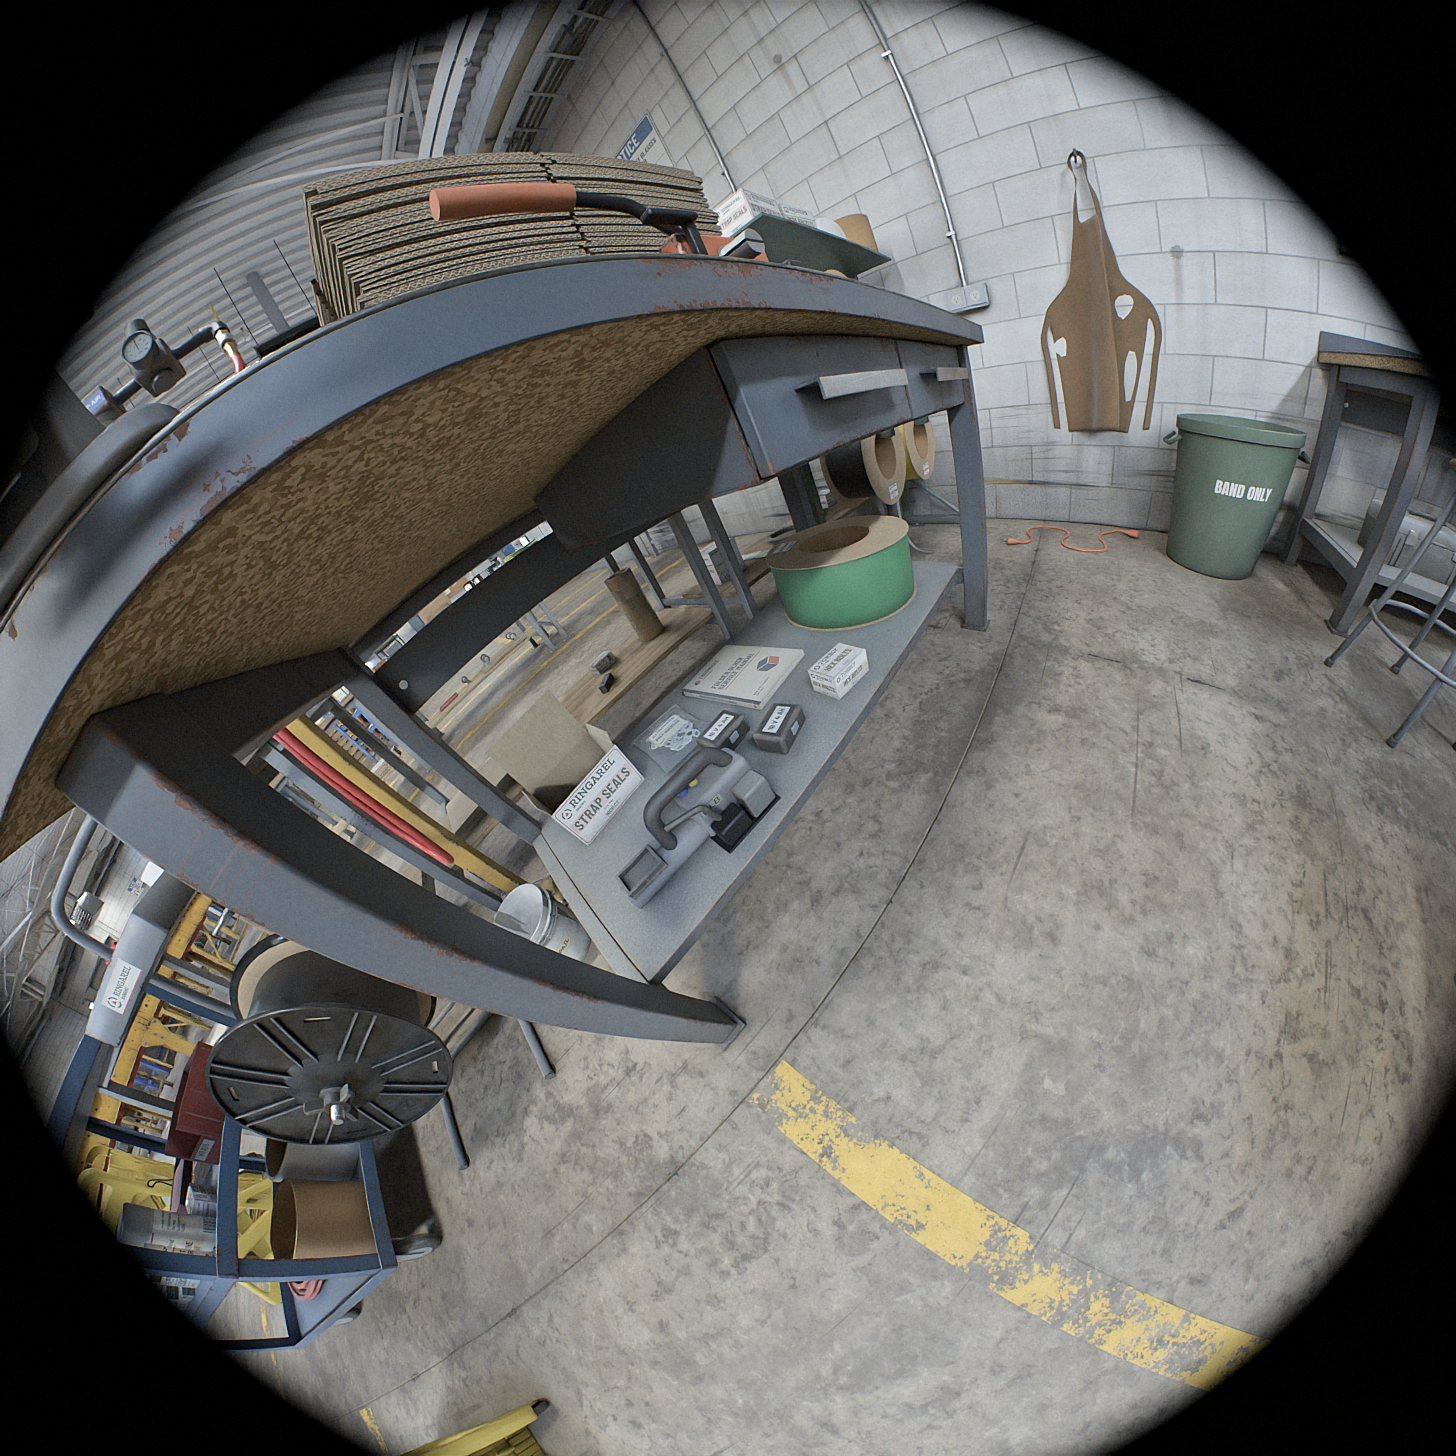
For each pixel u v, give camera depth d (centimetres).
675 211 12.8
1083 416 92.3
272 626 16.5
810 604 92.3
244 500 6.0
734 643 109.9
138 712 5.8
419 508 22.6
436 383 9.5
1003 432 123.1
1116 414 75.6
